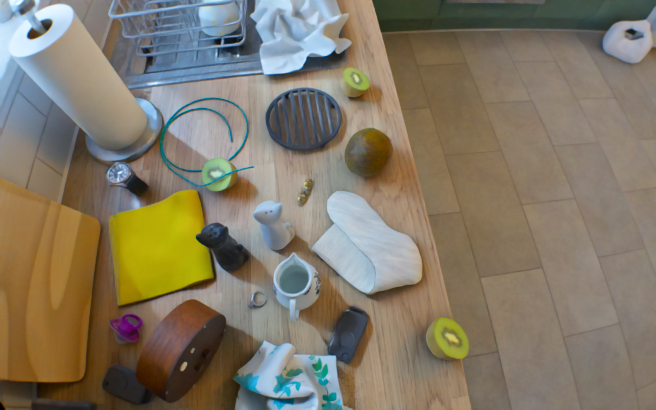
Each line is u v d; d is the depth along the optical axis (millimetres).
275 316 461
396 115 607
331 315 462
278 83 636
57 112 537
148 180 547
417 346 446
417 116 1732
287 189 542
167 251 485
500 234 1467
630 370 1213
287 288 468
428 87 1815
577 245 1446
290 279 474
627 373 1208
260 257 495
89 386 414
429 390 423
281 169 558
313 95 624
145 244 495
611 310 1322
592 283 1373
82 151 570
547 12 1846
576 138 1693
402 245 484
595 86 1857
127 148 558
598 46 2013
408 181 551
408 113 1739
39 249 396
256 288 477
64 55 382
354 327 442
